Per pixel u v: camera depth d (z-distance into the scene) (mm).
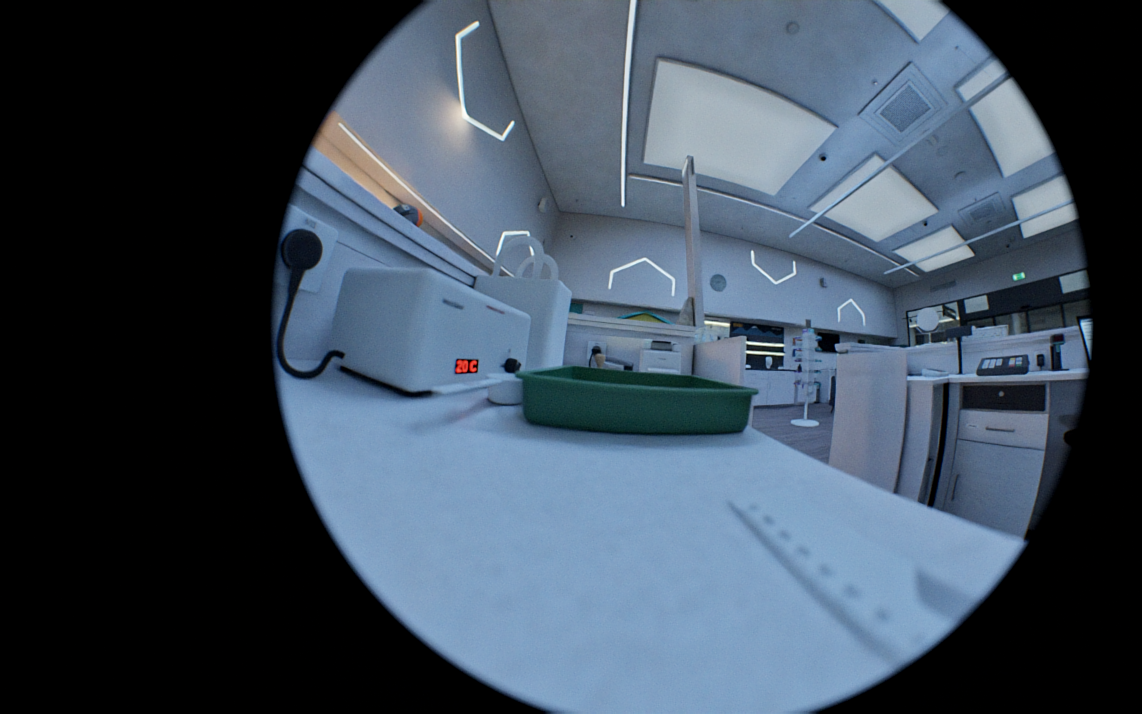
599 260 4539
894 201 2922
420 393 126
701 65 1635
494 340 236
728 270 5163
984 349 740
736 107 2089
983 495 383
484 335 214
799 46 1232
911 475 641
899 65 995
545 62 1437
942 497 569
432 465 58
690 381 373
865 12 675
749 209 4204
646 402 169
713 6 999
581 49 1379
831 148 2411
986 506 347
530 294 411
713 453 140
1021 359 417
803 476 100
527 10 826
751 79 1727
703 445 155
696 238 1050
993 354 678
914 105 1301
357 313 99
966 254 3465
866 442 917
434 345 137
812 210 3806
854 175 2704
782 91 1795
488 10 672
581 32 1194
